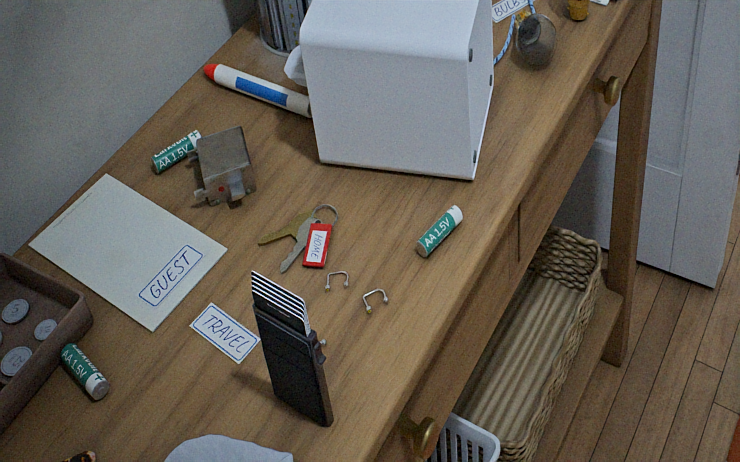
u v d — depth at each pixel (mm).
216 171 829
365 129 840
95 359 737
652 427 1647
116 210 837
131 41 909
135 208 839
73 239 815
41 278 758
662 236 1807
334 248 812
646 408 1672
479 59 853
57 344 724
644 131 1404
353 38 787
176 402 712
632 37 1209
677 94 1619
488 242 821
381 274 793
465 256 806
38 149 837
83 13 846
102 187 855
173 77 976
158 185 860
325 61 801
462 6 812
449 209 822
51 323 752
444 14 805
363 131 842
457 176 859
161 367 732
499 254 928
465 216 837
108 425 699
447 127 825
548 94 945
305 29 792
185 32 976
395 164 860
